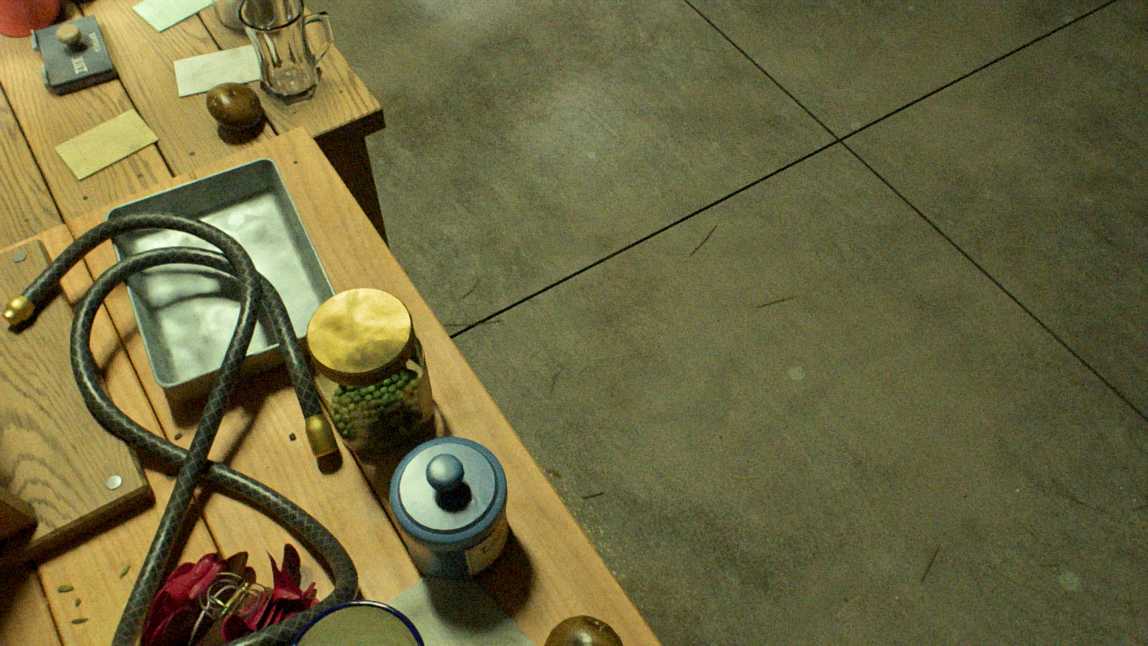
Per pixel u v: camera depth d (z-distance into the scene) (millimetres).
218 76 1111
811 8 2386
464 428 783
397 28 2350
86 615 701
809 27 2347
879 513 1656
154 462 768
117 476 737
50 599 707
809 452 1720
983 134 2148
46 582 714
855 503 1667
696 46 2308
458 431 782
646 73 2260
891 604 1570
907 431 1743
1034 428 1745
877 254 1964
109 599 707
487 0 2406
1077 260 1954
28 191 1018
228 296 851
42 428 762
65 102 1092
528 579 714
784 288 1918
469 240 1988
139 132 1063
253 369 793
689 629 1549
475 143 2138
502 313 1887
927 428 1746
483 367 1820
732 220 2015
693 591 1583
